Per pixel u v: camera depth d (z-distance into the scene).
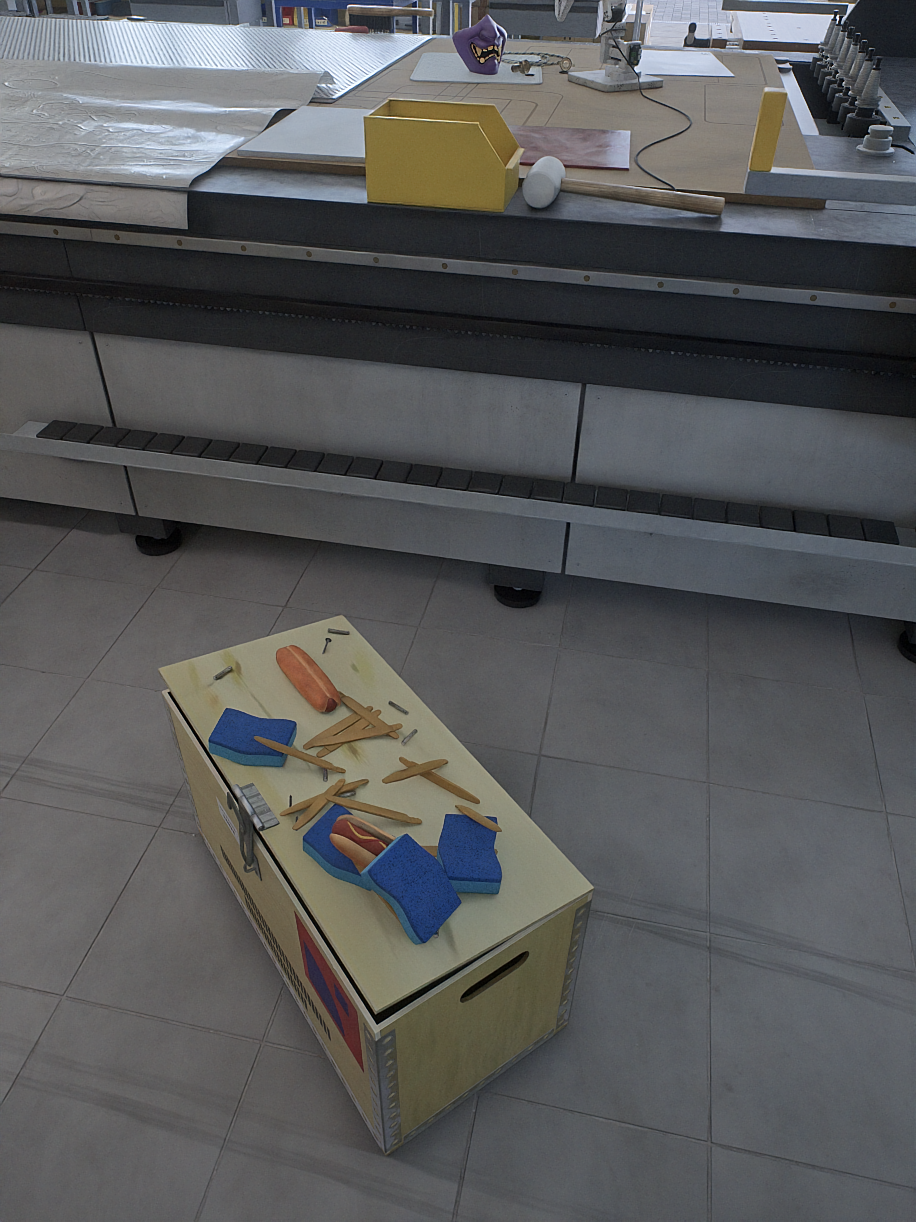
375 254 1.541
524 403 1.696
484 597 2.051
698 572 1.850
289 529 2.003
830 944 1.401
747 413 1.618
